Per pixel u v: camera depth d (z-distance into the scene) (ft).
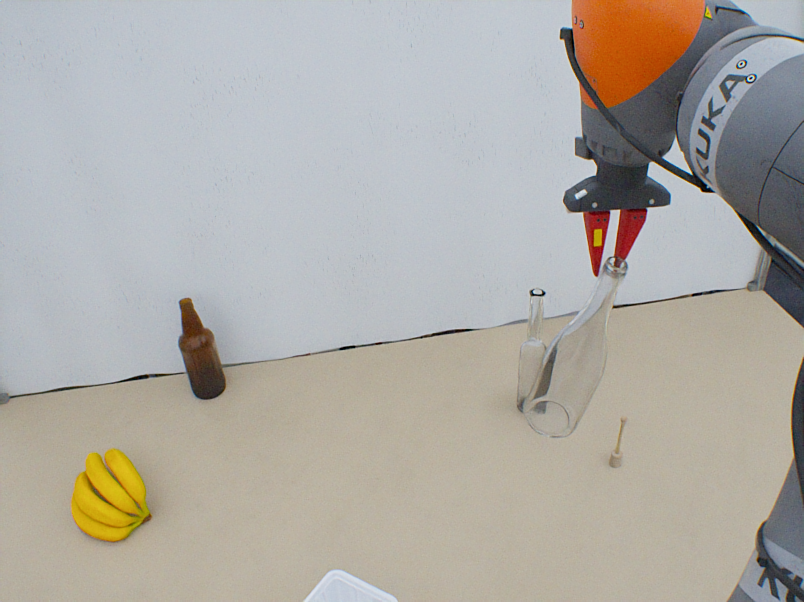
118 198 3.866
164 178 3.876
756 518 3.302
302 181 4.048
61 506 3.626
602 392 4.231
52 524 3.513
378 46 3.660
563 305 4.928
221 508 3.602
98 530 3.363
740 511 3.353
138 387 4.518
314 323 4.628
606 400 4.166
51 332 4.289
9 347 4.278
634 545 3.247
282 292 4.437
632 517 3.395
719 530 3.267
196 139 3.761
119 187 3.830
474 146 4.101
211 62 3.539
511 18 3.707
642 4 1.764
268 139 3.862
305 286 4.456
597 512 3.443
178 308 4.375
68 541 3.414
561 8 3.706
